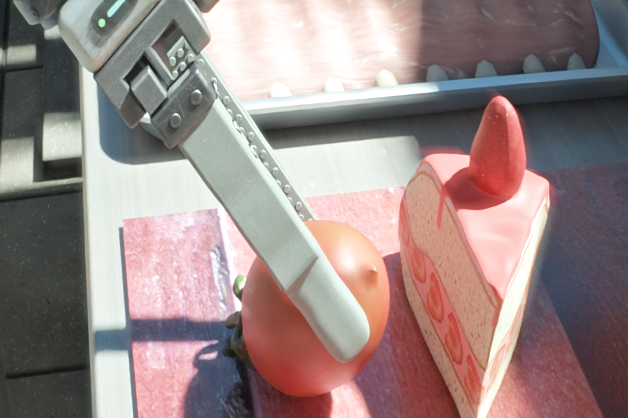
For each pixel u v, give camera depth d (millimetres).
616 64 662
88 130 600
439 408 455
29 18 370
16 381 1781
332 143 596
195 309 495
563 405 457
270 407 454
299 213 462
